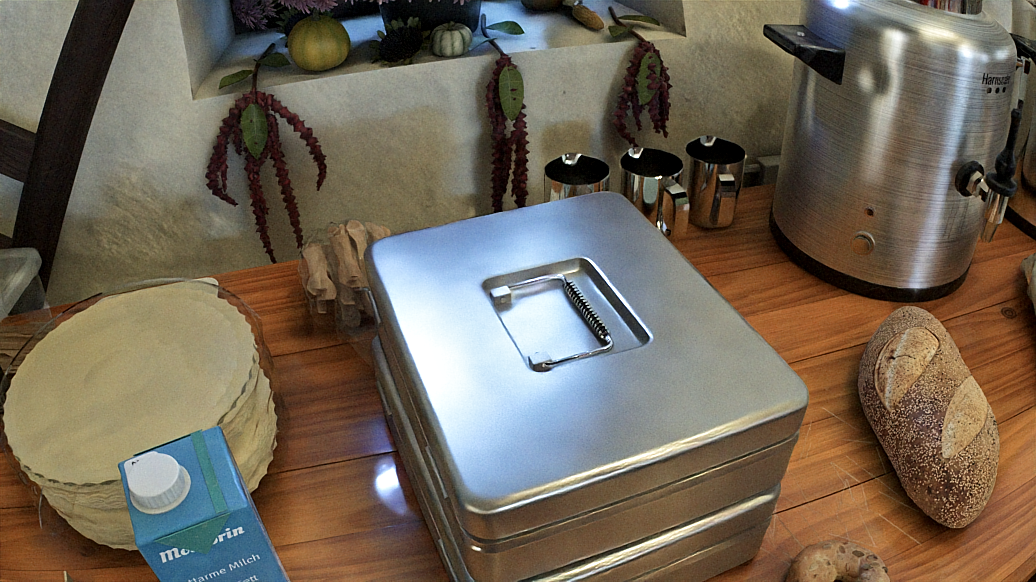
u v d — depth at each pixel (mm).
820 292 838
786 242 894
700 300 540
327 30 912
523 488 409
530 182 1106
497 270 578
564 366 506
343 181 1027
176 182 958
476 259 591
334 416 705
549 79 1017
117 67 845
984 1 1106
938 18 641
